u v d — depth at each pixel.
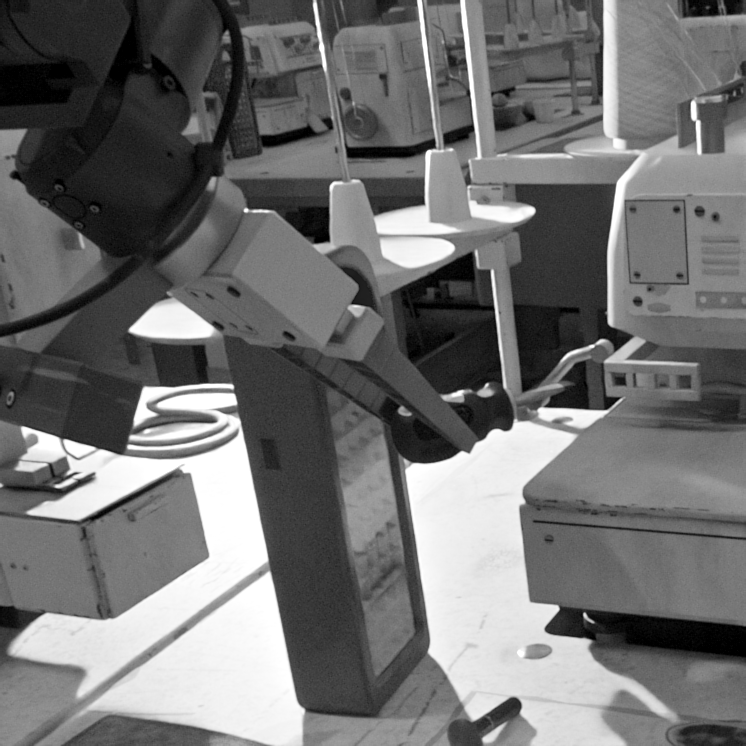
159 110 0.550
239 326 0.623
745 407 0.899
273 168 3.080
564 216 2.709
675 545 0.785
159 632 0.908
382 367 0.621
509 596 0.925
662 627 0.915
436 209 1.103
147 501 0.823
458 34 3.987
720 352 0.934
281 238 0.567
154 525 0.831
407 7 3.154
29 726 0.804
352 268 0.729
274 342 0.647
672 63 1.075
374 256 0.983
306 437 0.711
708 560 0.783
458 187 1.100
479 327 3.405
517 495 1.094
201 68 0.574
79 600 0.809
